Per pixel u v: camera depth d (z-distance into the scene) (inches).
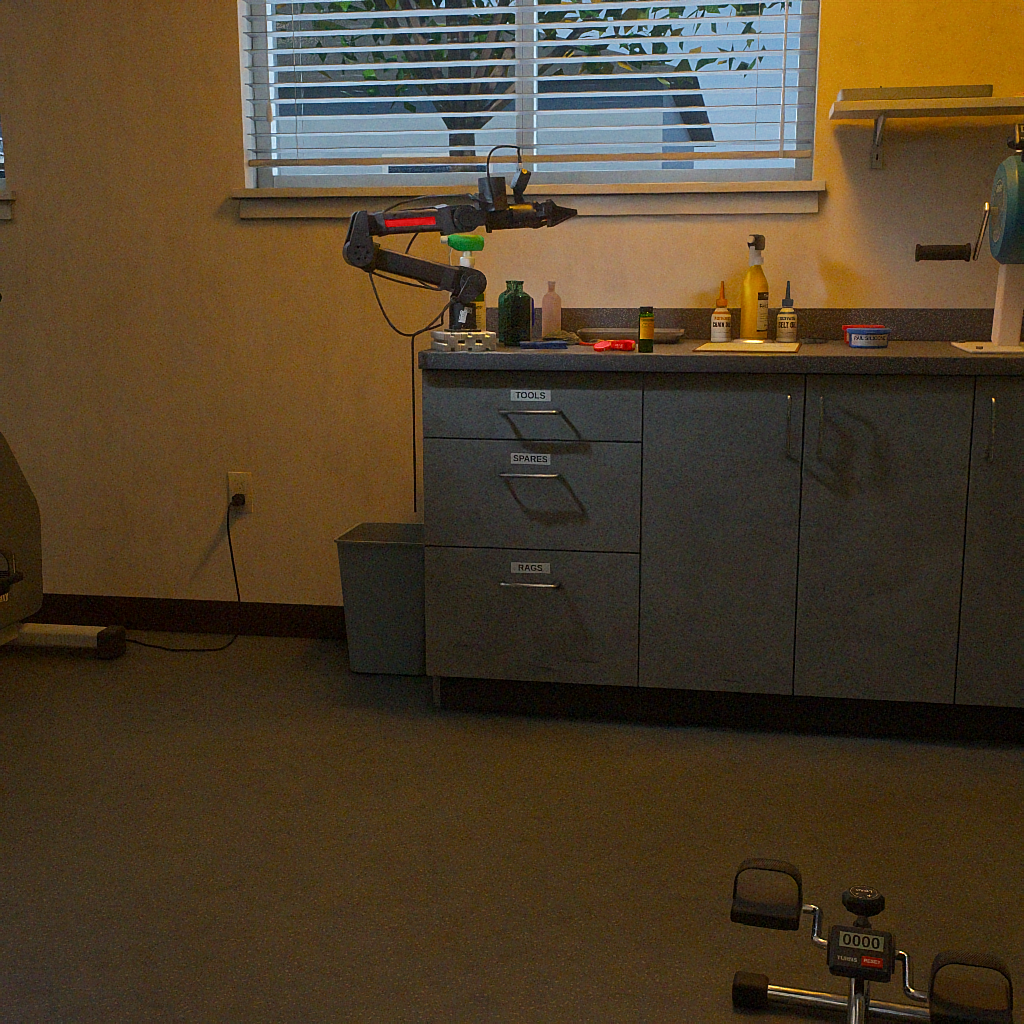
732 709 119.18
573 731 117.75
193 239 141.36
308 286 140.10
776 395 110.55
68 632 140.02
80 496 149.39
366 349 140.28
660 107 130.79
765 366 109.41
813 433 110.60
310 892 87.61
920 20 124.79
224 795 103.72
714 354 110.10
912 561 111.15
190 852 93.67
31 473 149.92
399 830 97.17
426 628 119.98
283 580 146.96
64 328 145.89
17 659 139.92
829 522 111.76
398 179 140.01
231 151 138.82
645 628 116.35
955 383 107.85
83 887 88.49
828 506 111.52
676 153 131.35
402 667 133.62
